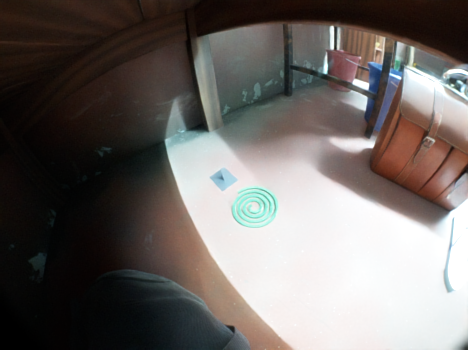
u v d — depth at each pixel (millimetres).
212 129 526
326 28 752
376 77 373
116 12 119
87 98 253
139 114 409
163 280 91
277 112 603
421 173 174
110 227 201
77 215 180
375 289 76
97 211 225
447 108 101
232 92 600
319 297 108
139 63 339
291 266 175
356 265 136
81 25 76
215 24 242
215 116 510
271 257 197
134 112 394
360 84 877
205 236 238
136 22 230
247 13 162
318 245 200
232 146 461
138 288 50
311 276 149
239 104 647
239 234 243
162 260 175
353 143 414
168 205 294
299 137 469
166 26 297
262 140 473
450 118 95
